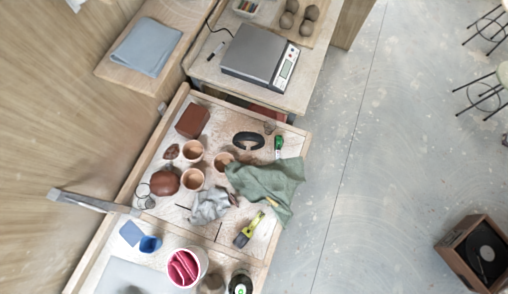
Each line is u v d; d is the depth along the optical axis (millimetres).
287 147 1186
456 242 1632
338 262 1769
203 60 1228
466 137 2159
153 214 1054
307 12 1283
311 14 1276
